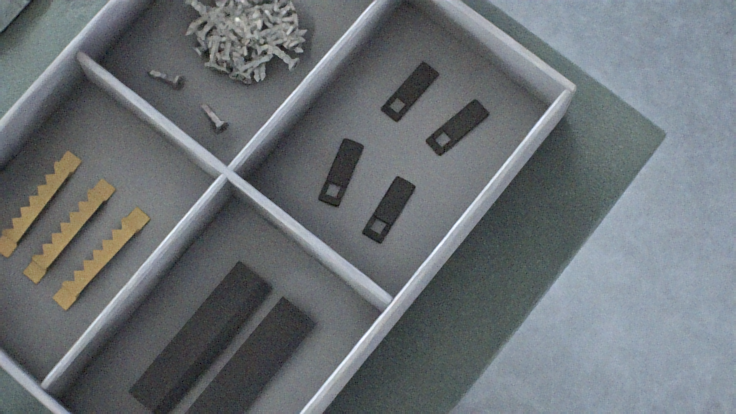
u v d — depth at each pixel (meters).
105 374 0.428
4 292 0.435
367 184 0.447
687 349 1.302
